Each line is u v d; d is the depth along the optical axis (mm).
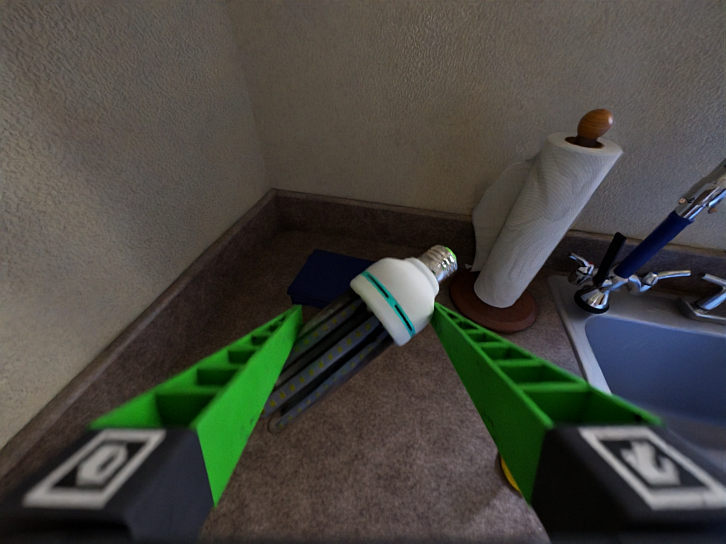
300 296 467
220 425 81
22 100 218
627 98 374
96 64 263
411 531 279
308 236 658
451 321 146
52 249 256
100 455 62
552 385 85
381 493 302
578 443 62
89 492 53
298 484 307
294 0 385
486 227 478
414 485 308
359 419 358
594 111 282
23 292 241
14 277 233
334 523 283
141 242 344
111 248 310
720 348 481
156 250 368
